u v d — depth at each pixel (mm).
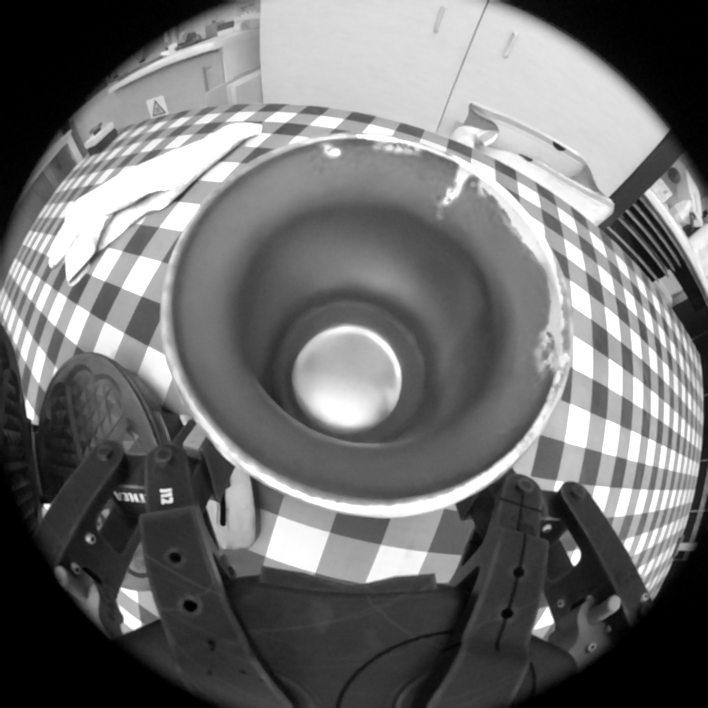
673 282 903
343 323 197
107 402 127
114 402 131
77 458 110
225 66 401
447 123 572
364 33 318
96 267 190
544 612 152
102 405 126
